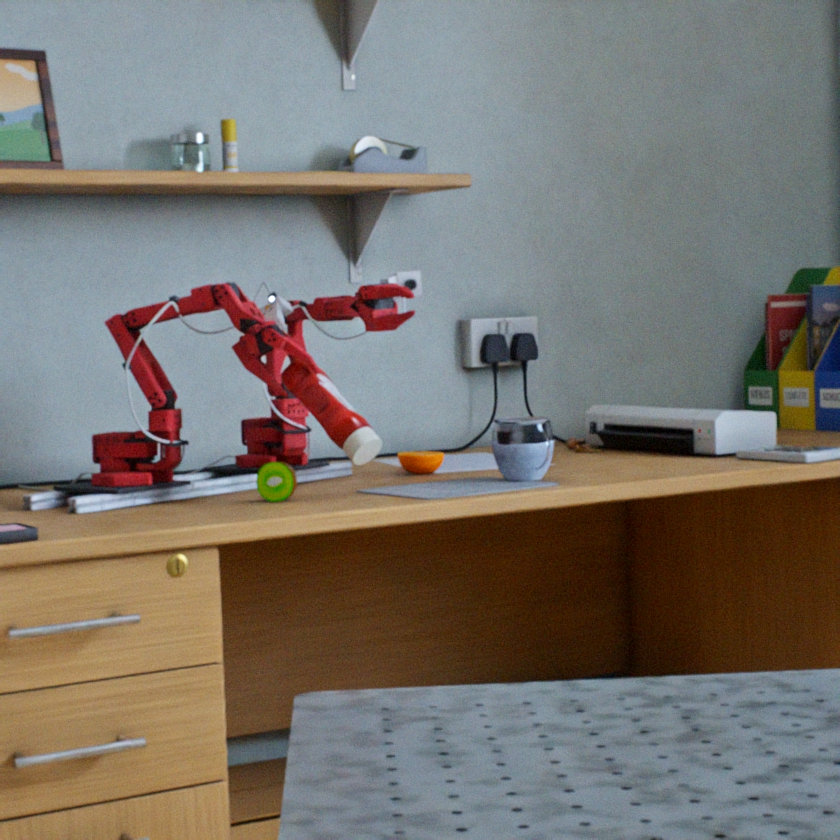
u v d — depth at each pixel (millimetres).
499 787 792
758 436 2950
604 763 827
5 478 2850
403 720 926
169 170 2978
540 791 783
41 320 2872
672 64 3523
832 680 986
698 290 3578
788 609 3040
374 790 794
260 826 2700
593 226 3437
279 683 3029
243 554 2985
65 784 2156
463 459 3041
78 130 2893
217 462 3042
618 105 3458
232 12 3027
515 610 3277
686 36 3539
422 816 751
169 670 2226
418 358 3242
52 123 2778
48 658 2139
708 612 3216
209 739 2253
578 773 811
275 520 2276
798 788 774
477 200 3297
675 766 817
